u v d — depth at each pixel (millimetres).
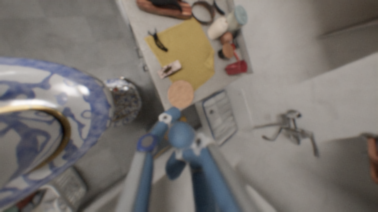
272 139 498
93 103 249
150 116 1186
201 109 862
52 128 194
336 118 405
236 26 497
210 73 518
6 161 133
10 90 190
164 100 399
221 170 51
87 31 960
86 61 945
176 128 68
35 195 738
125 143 1054
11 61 195
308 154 539
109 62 1029
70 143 223
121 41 1090
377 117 323
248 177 642
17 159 141
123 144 1045
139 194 53
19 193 189
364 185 398
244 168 702
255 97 700
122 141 1043
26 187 193
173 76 421
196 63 481
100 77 988
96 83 263
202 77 493
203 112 843
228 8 623
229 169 52
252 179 623
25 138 153
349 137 392
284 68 499
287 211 455
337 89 377
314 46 390
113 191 909
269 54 534
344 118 387
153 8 374
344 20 315
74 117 229
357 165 398
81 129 234
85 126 238
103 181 953
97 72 979
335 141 431
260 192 552
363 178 395
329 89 395
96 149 943
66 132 219
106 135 984
